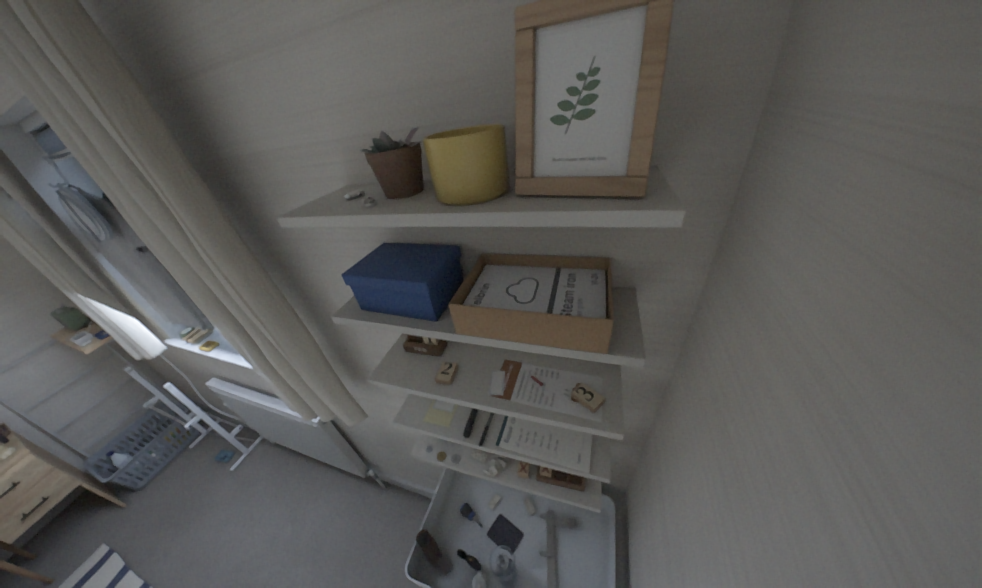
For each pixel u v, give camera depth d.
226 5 0.427
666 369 0.572
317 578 1.389
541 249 0.506
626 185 0.287
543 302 0.431
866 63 0.182
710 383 0.399
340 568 1.415
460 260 0.577
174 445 2.131
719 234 0.402
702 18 0.287
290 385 0.888
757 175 0.319
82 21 0.388
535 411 0.533
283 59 0.451
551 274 0.489
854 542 0.164
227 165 0.629
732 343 0.349
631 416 0.689
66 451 1.812
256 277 0.657
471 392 0.587
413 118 0.444
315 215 0.408
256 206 0.678
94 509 1.769
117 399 2.064
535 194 0.333
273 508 1.690
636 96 0.261
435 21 0.362
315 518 1.622
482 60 0.372
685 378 0.497
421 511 1.592
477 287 0.488
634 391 0.637
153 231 0.599
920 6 0.143
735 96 0.314
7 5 0.349
